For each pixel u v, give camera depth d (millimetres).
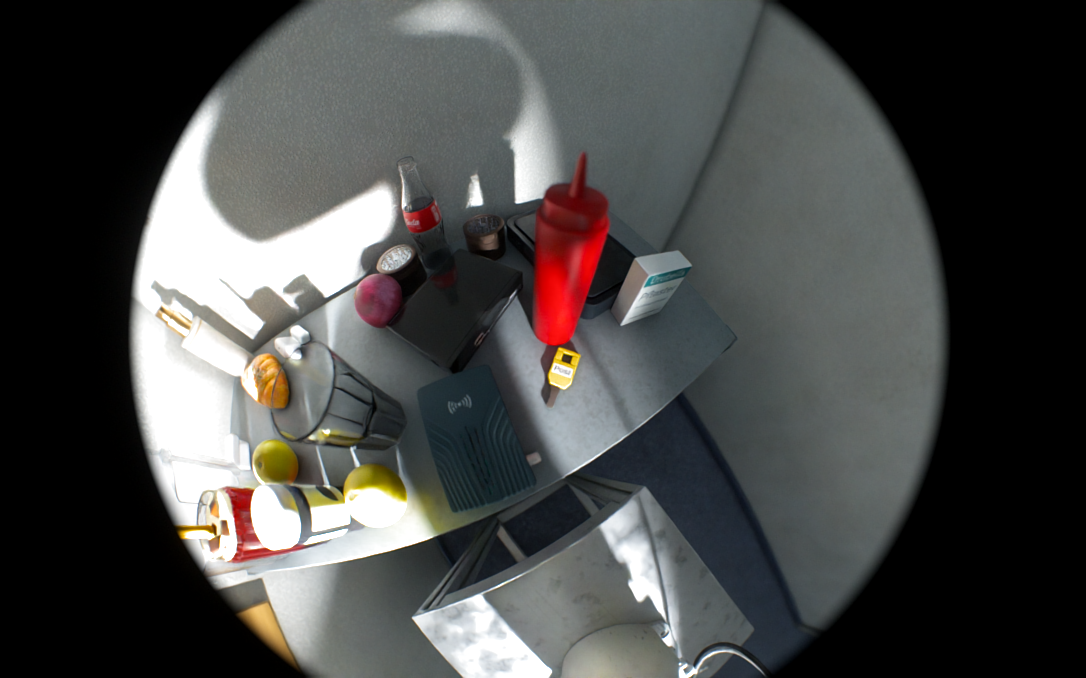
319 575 191
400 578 392
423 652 217
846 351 305
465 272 296
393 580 363
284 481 141
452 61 153
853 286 252
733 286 639
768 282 508
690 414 1064
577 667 104
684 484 903
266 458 130
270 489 78
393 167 237
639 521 237
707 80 257
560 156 352
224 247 129
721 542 714
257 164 106
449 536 768
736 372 739
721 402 854
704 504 838
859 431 262
